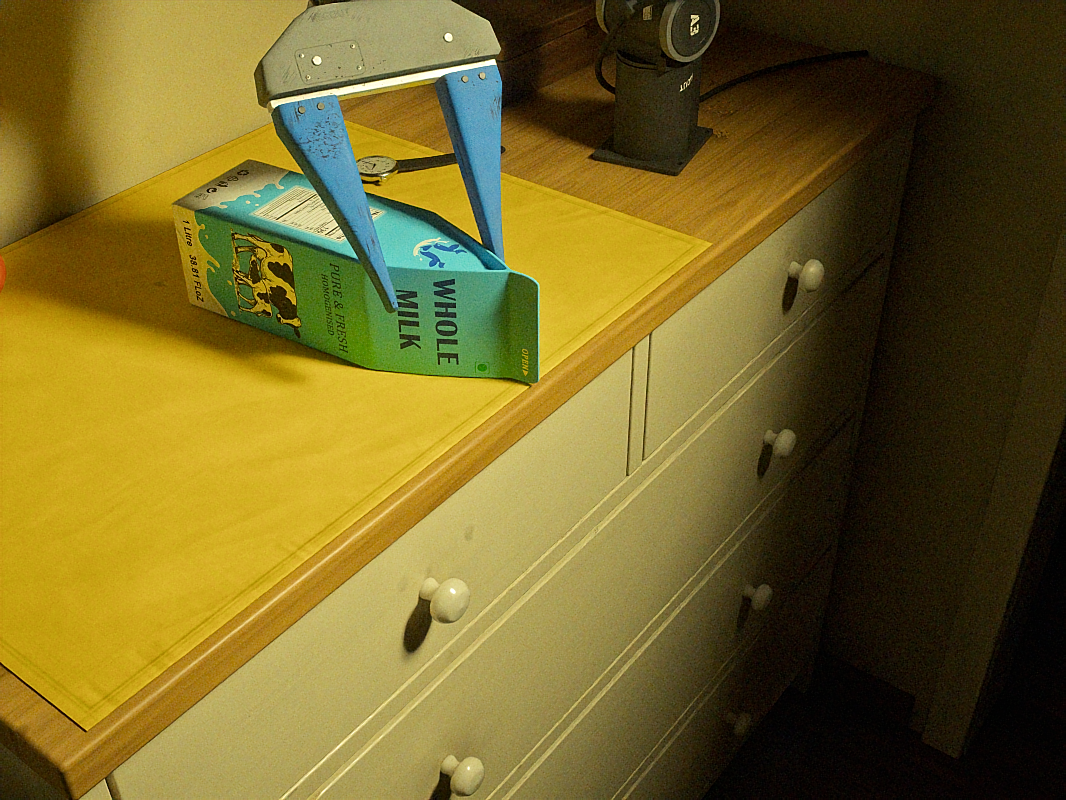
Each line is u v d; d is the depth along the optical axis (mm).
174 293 901
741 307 1060
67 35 946
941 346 1382
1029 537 1418
